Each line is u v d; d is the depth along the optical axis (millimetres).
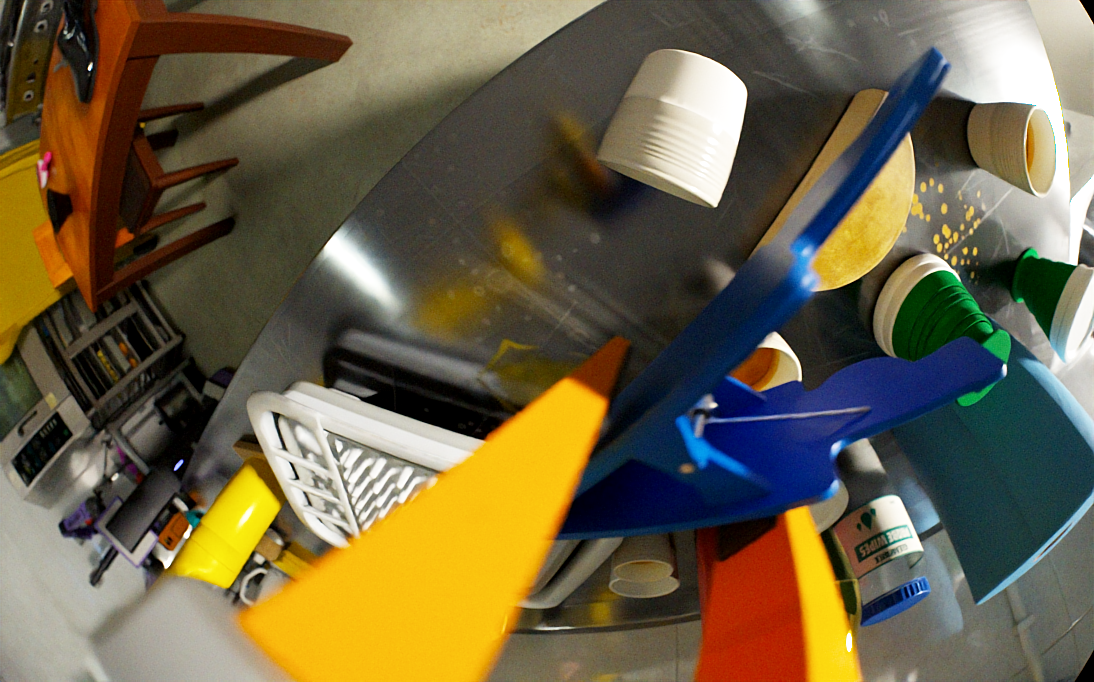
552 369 277
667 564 305
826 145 155
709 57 149
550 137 191
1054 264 87
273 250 1307
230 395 405
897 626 222
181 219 1300
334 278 267
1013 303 150
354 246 249
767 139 166
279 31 562
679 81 121
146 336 1523
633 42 153
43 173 351
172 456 1267
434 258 244
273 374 352
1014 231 123
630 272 226
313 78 909
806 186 166
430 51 846
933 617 188
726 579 52
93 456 1199
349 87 923
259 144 1055
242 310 1537
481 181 211
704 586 293
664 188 188
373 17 789
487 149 200
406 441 272
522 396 296
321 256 258
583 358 267
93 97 264
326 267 263
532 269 237
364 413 284
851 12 105
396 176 216
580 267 231
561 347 265
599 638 507
